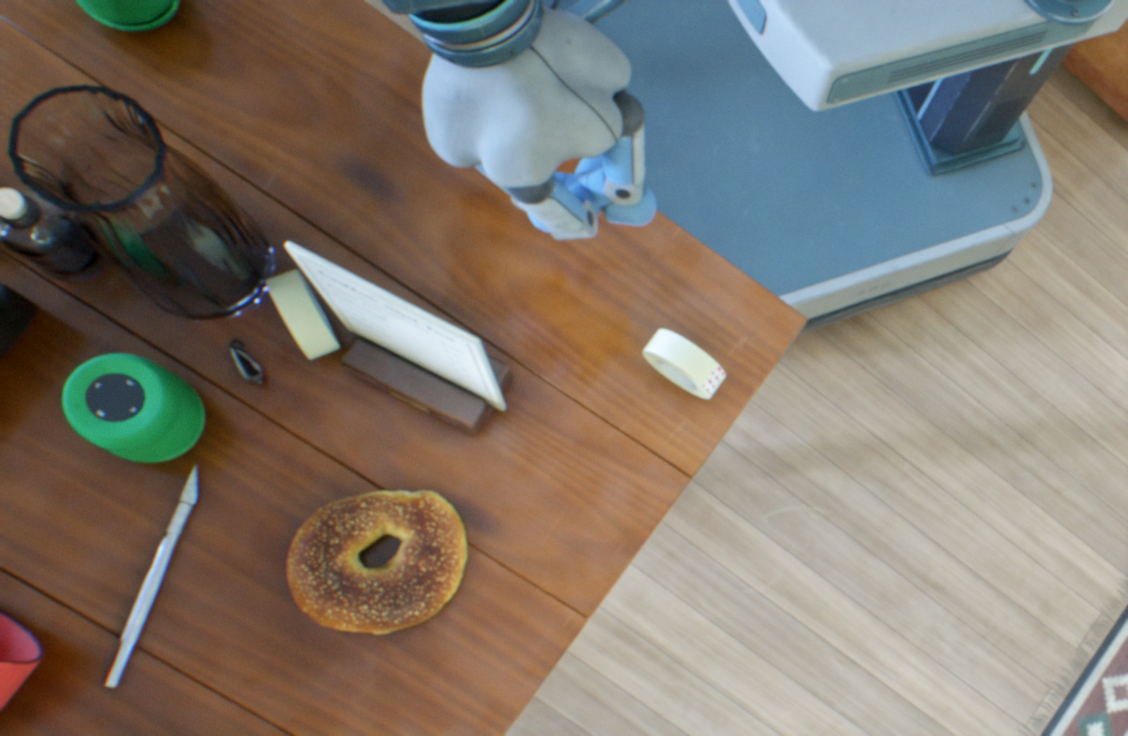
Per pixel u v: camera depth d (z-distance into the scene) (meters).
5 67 0.841
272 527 0.863
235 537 0.855
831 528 1.727
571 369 0.938
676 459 0.956
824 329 1.754
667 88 1.468
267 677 0.853
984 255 1.652
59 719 0.812
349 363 0.859
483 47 0.648
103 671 0.823
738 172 1.485
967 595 1.780
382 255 0.904
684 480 0.957
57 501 0.824
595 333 0.947
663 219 0.973
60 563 0.821
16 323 0.797
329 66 0.907
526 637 0.908
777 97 1.510
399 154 0.916
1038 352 1.856
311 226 0.891
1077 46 1.808
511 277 0.932
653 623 1.637
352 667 0.870
